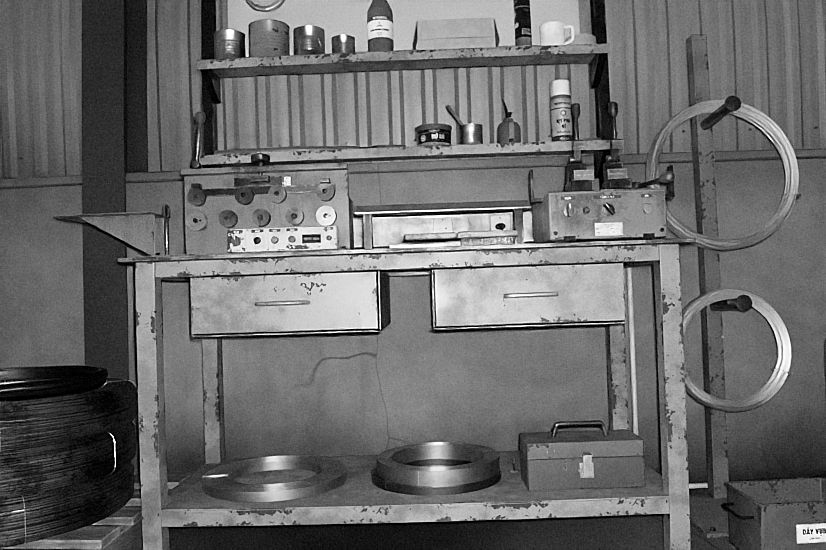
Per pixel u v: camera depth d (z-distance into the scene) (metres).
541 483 1.708
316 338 2.373
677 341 1.634
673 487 1.621
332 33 2.300
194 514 1.644
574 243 1.617
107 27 2.311
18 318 2.398
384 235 2.232
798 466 2.321
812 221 2.350
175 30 2.540
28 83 2.554
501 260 1.650
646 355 2.346
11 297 2.401
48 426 1.578
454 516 1.630
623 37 2.496
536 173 2.377
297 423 2.364
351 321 1.652
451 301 1.649
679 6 2.503
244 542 1.909
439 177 2.384
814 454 2.321
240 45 2.155
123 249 2.282
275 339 2.376
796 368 2.333
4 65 2.538
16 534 1.527
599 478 1.705
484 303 1.647
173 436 2.371
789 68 2.490
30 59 2.537
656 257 1.642
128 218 1.782
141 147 2.487
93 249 2.285
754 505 1.618
